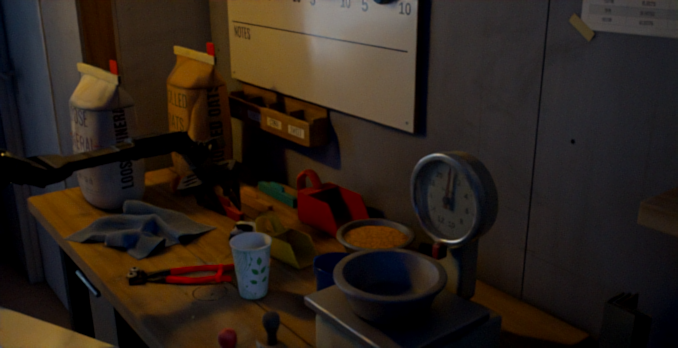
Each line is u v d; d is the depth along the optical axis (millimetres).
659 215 642
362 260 1086
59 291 3003
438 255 1081
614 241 1095
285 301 1259
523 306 1238
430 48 1338
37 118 2677
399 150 1476
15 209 3121
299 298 1269
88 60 1866
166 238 1521
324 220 1520
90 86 1630
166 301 1260
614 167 1068
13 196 3095
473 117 1284
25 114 2834
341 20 1517
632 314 963
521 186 1225
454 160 1025
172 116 1832
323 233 1551
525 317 1202
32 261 3158
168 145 1357
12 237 3339
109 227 1570
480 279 1356
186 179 1476
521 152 1210
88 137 1608
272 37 1762
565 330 1161
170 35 1994
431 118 1376
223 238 1527
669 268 1028
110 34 1885
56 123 2225
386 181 1534
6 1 2699
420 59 1359
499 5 1183
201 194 1459
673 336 1045
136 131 1652
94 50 1869
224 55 2032
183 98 1769
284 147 1861
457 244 1056
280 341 1094
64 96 2073
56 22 1982
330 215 1498
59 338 1333
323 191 1630
